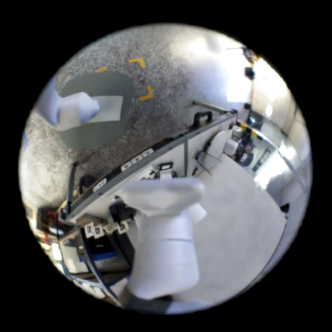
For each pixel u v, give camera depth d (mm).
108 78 181
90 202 204
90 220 212
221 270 172
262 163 3964
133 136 798
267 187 2391
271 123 1823
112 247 473
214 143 392
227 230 373
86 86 136
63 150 363
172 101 749
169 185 78
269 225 201
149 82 486
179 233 67
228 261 206
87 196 209
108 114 326
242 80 825
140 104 612
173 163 329
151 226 74
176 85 616
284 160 570
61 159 375
